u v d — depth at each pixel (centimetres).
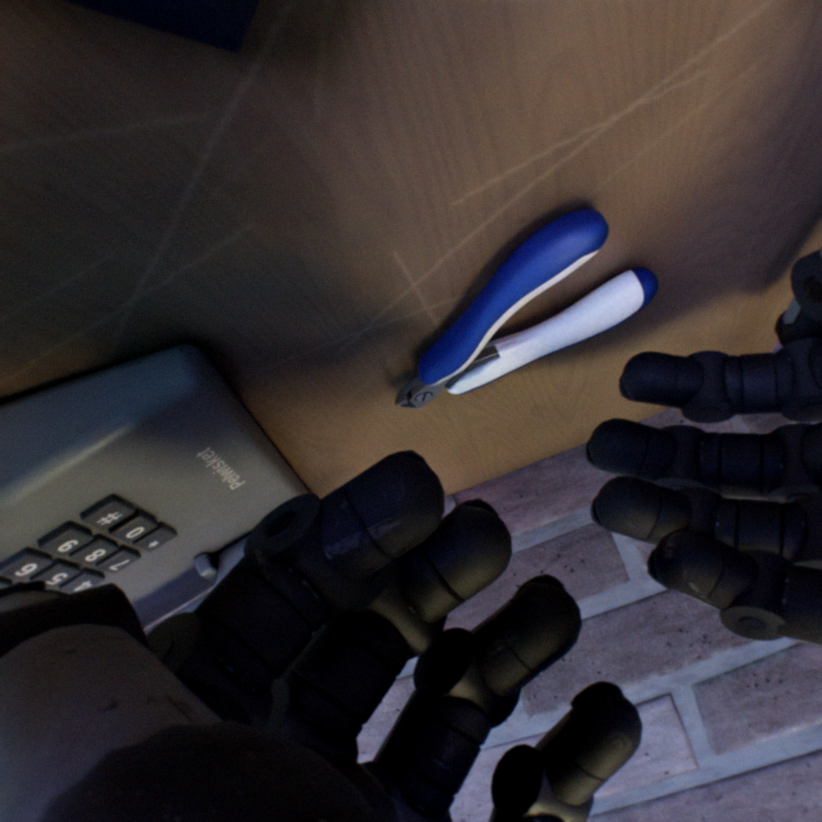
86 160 12.3
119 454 18.9
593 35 13.1
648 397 25.2
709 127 16.9
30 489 17.6
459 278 20.7
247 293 18.3
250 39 11.1
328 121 13.5
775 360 23.3
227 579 13.8
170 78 11.3
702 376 24.6
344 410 27.3
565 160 16.8
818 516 19.0
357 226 17.1
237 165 13.9
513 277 19.4
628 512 21.2
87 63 10.4
